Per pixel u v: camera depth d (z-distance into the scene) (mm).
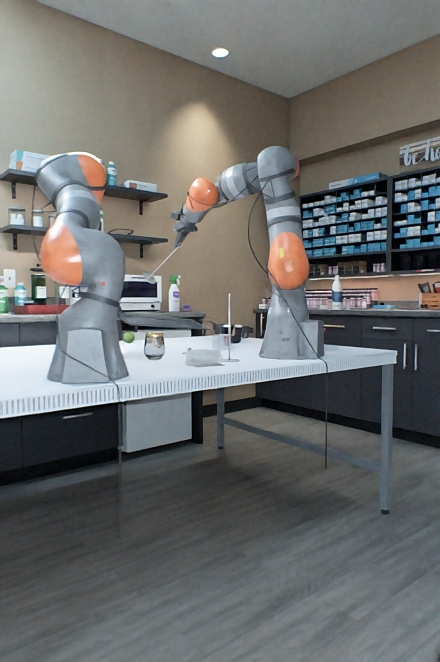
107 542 1982
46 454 2663
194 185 2132
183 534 2049
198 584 1687
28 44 3075
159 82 3693
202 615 1521
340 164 4368
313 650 1368
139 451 3181
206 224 4037
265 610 1545
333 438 3471
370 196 3946
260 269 4456
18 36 3035
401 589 1656
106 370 1353
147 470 2824
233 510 2282
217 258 4128
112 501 2388
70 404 1252
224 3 3122
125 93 3517
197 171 3955
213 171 4060
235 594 1629
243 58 3831
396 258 3797
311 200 4513
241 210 4277
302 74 4104
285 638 1417
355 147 4146
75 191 1532
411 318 3268
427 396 3203
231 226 4211
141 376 1476
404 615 1519
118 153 3502
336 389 3769
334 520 2176
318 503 2359
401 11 3212
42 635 1431
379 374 3473
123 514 2242
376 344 3482
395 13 3234
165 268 3800
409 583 1691
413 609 1548
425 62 3560
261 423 3900
